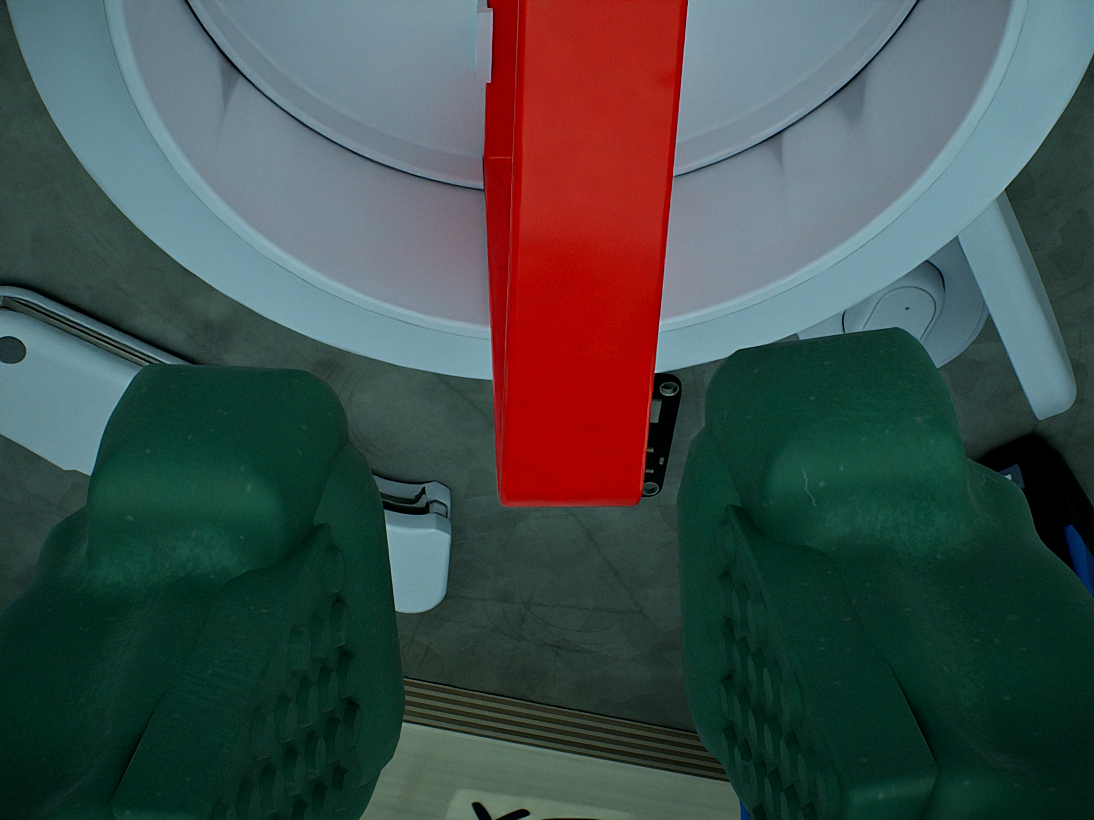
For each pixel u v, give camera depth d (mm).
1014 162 333
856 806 132
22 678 146
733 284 339
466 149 362
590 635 567
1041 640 144
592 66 258
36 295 485
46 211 475
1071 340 513
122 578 154
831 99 352
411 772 574
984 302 477
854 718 137
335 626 158
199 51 334
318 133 352
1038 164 481
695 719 168
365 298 333
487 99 354
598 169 267
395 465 527
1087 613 147
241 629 147
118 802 134
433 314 336
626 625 565
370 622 162
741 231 346
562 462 298
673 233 351
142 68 307
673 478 534
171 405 156
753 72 356
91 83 315
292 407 156
